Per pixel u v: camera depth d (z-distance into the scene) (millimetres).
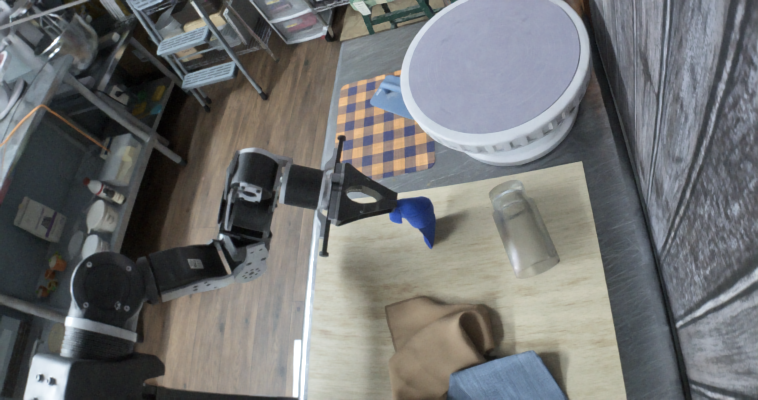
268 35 2692
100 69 1914
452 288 632
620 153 717
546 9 749
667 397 458
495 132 620
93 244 1441
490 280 628
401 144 836
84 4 2006
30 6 1548
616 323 543
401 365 542
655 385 473
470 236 684
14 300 979
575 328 551
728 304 271
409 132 850
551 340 548
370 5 1723
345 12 2622
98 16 2200
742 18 185
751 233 215
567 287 594
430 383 527
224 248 596
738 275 244
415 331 596
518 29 736
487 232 682
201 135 2256
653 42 382
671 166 408
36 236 1603
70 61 1509
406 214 584
